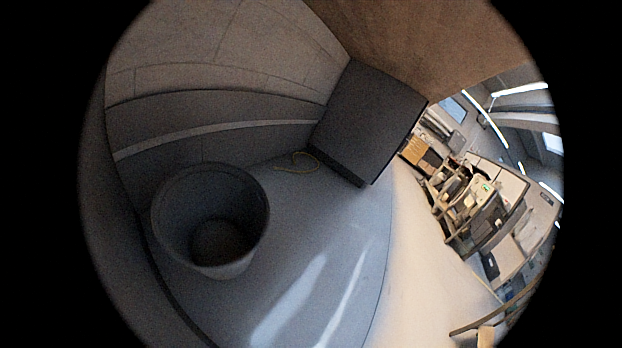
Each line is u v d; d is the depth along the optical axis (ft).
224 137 1.584
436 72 1.098
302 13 0.987
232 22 0.592
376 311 1.232
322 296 1.262
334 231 2.175
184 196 0.895
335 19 1.113
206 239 1.153
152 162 0.756
